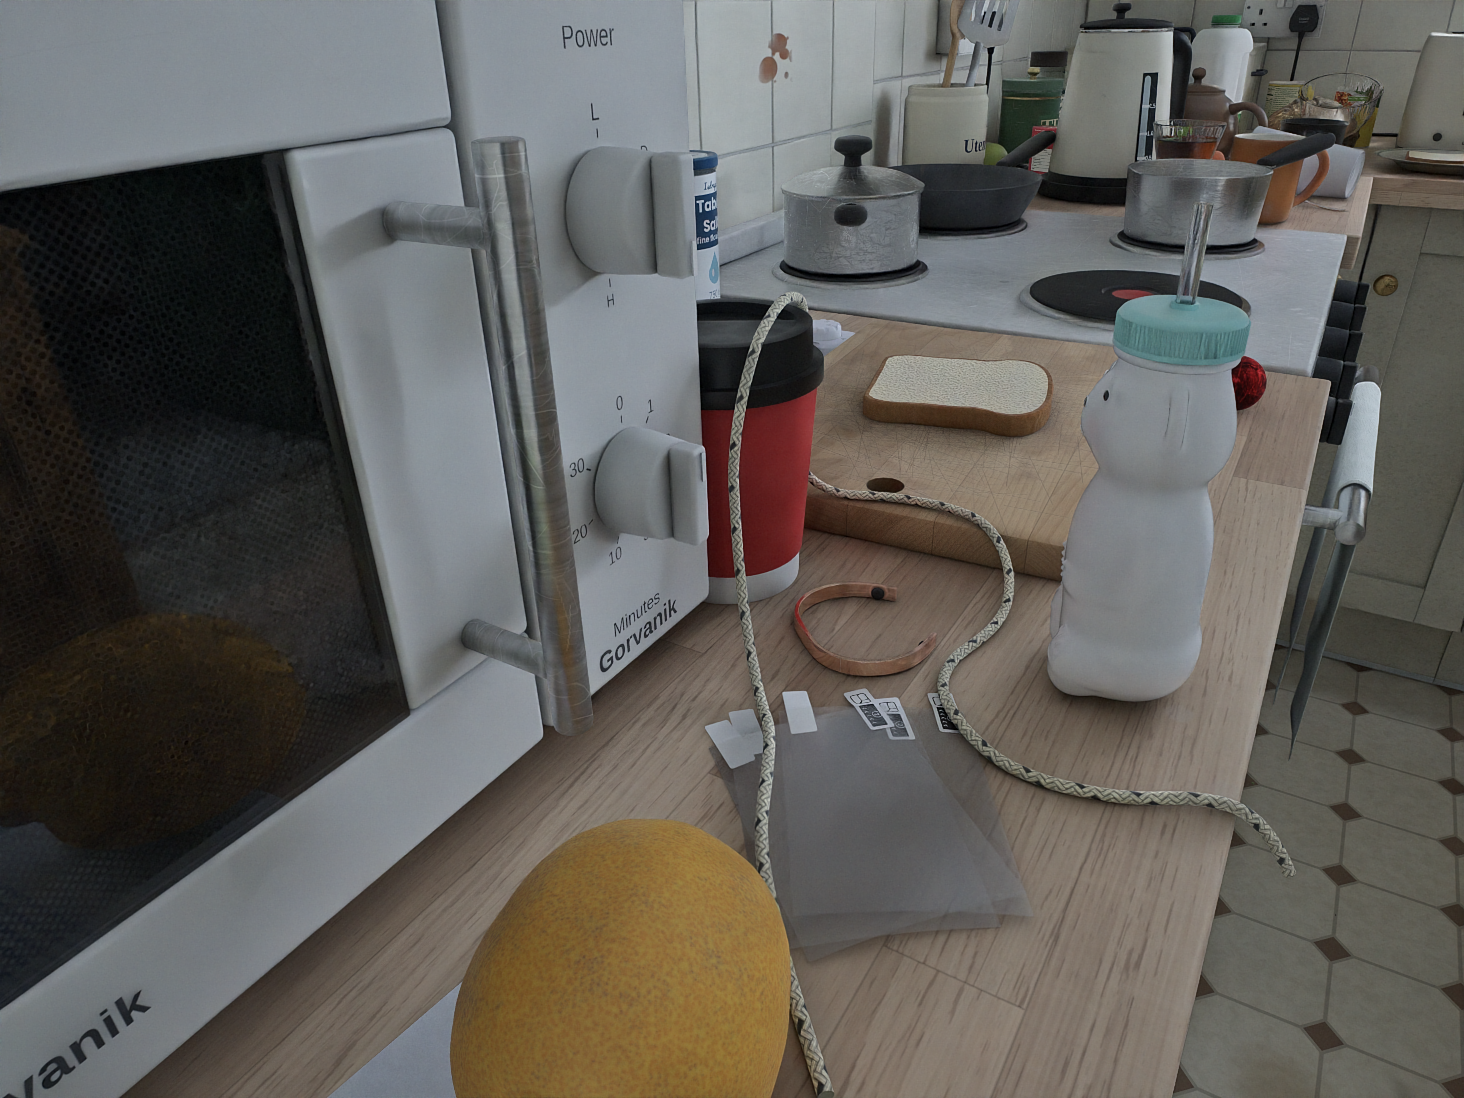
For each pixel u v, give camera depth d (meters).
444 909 0.299
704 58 0.990
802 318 0.419
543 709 0.347
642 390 0.347
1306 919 1.369
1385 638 1.844
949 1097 0.242
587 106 0.290
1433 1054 1.183
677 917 0.208
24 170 0.171
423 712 0.291
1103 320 0.807
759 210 1.148
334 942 0.289
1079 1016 0.260
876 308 0.876
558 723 0.285
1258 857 1.472
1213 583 0.452
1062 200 1.346
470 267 0.266
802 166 1.211
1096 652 0.358
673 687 0.395
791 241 0.966
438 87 0.243
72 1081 0.219
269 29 0.203
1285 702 1.796
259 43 0.202
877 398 0.586
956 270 0.994
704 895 0.216
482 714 0.313
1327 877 1.433
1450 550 1.665
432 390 0.264
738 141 1.077
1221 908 1.392
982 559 0.469
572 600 0.267
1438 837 1.493
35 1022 0.209
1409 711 1.760
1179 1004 0.262
